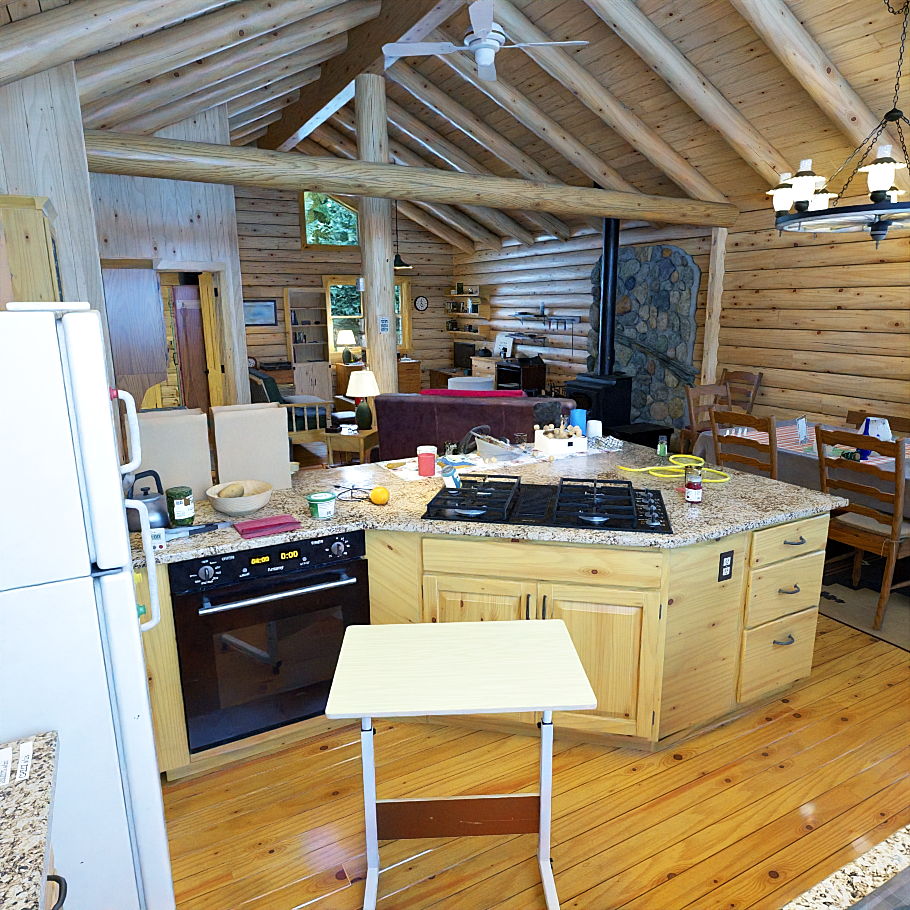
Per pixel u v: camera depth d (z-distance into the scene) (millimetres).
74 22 3029
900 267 5063
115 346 4149
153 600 2030
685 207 5950
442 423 5132
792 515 2507
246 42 4889
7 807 1066
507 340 10116
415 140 7953
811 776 2404
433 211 10129
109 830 1401
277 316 10214
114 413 4058
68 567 1266
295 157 4326
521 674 1564
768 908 1885
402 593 2528
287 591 2297
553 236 8850
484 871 2016
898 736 2619
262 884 1978
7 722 1268
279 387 9006
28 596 1243
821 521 2646
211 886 1973
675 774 2421
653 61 4670
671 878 1987
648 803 2283
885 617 3582
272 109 7403
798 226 3784
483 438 3288
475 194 4965
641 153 5880
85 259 3832
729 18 4279
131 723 1379
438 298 11450
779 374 6084
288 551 2340
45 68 3084
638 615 2343
